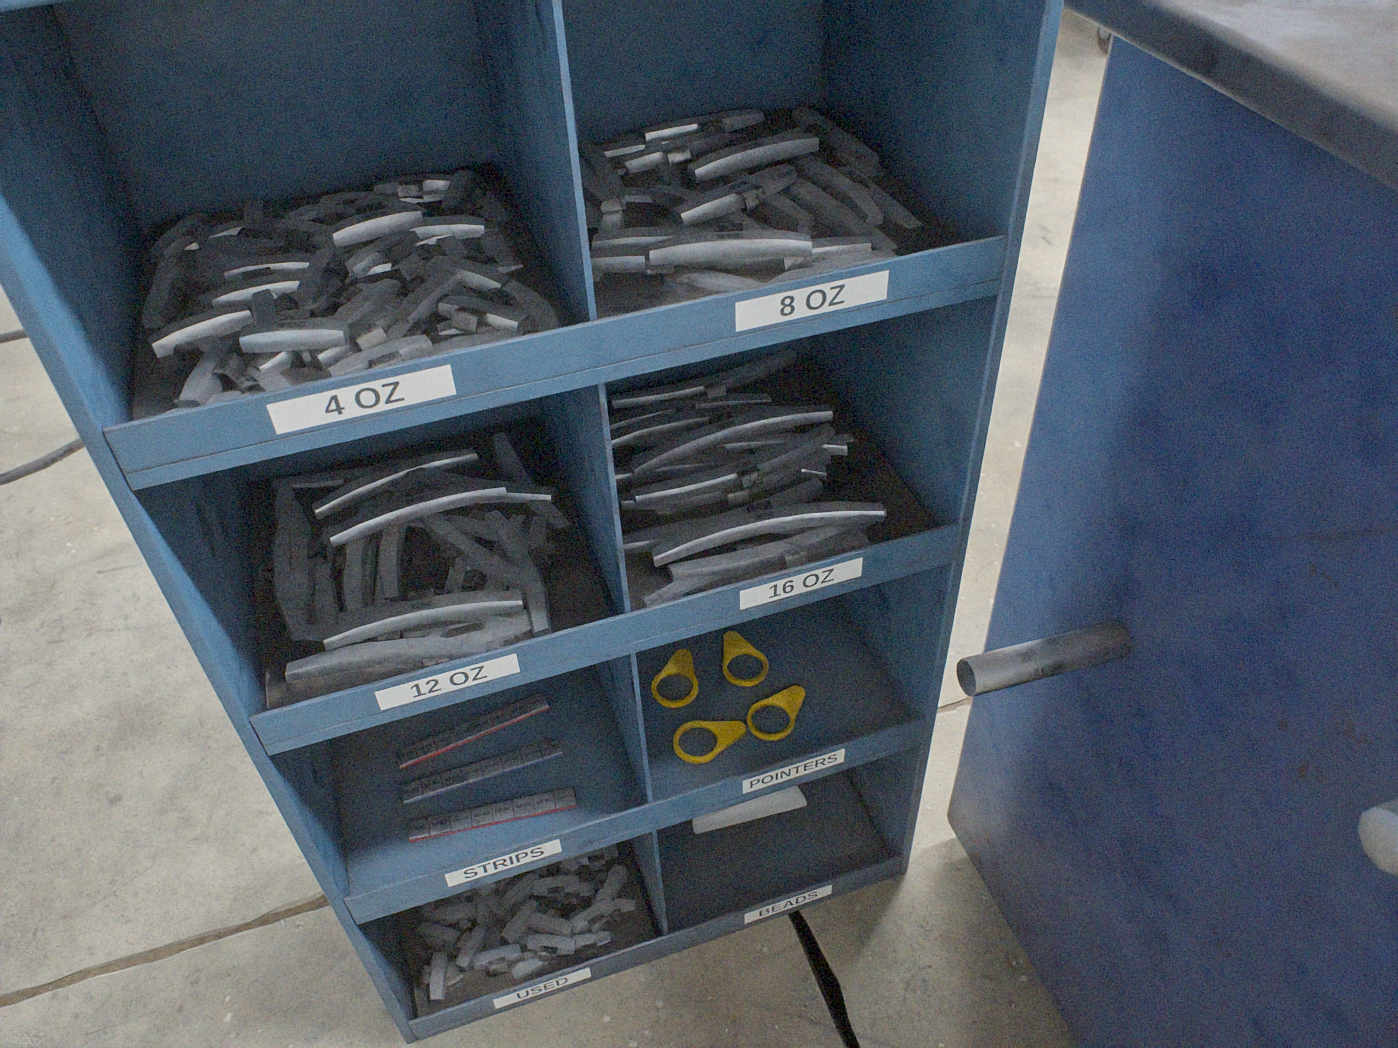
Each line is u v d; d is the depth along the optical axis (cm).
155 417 57.3
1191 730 74.8
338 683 78.2
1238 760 70.7
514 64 66.0
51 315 53.1
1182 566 71.4
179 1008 112.9
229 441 59.5
